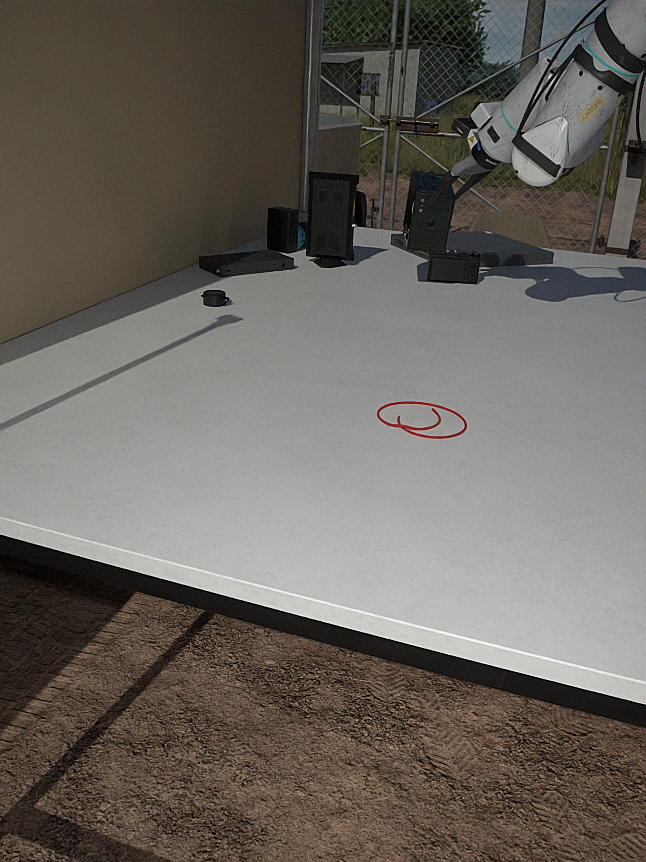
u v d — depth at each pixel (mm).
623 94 1239
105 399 1111
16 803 1536
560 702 674
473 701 1864
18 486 872
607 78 1207
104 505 843
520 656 658
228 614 766
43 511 826
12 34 1196
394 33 5444
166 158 1695
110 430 1018
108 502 850
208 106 1826
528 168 1352
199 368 1244
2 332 1307
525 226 3517
